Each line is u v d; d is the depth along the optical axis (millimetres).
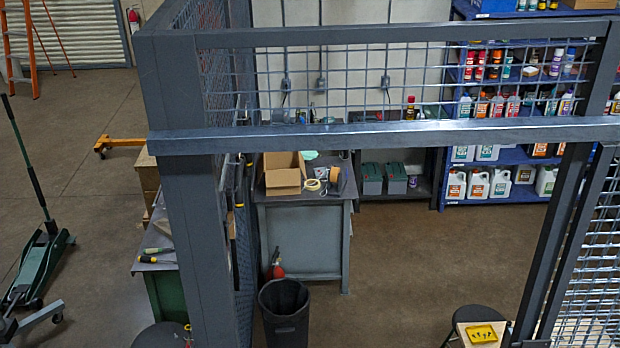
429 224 4525
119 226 4615
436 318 3615
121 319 3681
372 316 3645
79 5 7599
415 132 1309
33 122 6504
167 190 1447
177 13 1525
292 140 1313
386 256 4181
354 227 4516
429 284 3899
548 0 3985
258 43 1235
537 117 1373
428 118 4241
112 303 3816
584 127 1312
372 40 1237
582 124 1311
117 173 5395
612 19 1228
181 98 1298
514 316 3612
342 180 3466
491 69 3985
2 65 7508
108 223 4657
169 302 3112
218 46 1237
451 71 4204
